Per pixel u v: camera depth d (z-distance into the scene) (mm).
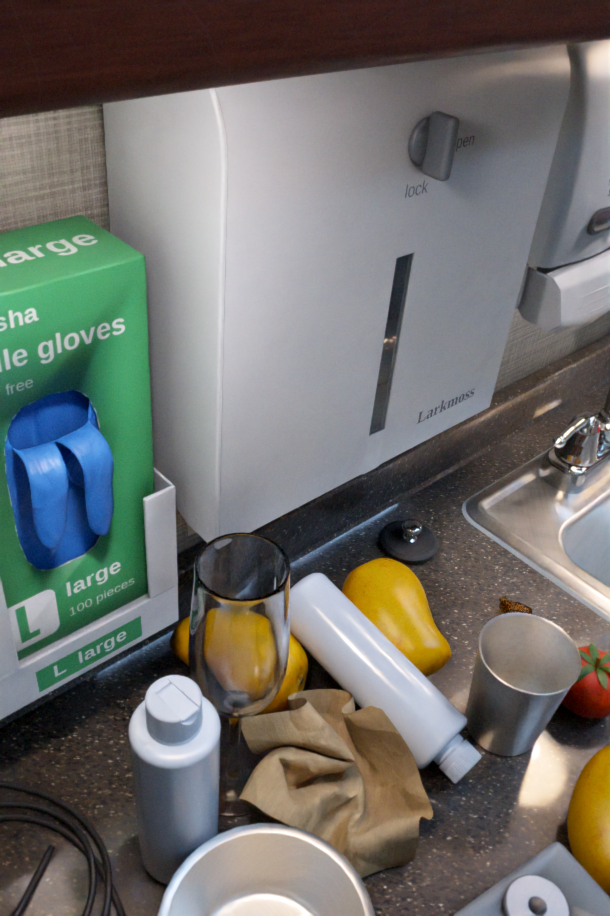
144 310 431
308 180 405
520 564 781
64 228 432
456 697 655
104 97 100
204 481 489
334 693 611
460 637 705
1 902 504
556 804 588
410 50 129
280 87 376
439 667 641
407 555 766
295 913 513
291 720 536
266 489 515
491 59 463
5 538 447
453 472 884
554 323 662
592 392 1035
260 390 463
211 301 413
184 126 377
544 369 955
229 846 500
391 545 775
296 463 522
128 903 511
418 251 495
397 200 458
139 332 436
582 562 899
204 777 452
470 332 584
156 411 503
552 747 625
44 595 490
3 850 530
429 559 773
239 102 362
